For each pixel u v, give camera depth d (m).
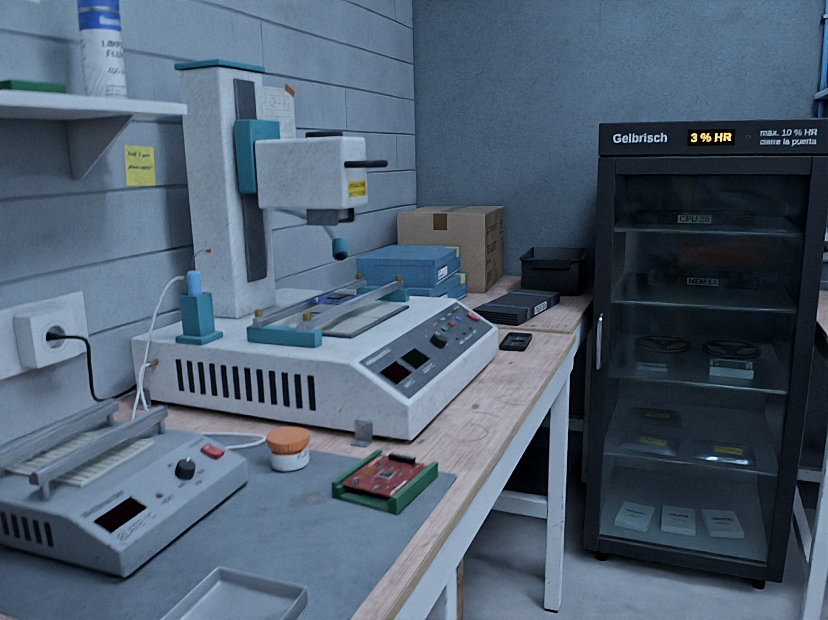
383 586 0.690
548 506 1.723
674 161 1.652
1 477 0.792
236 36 1.522
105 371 1.237
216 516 0.832
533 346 1.558
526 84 2.331
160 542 0.744
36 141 1.069
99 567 0.701
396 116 2.365
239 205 1.310
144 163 1.290
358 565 0.725
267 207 1.275
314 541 0.773
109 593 0.678
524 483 2.520
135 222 1.282
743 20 2.029
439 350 1.220
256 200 1.347
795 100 2.021
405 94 2.427
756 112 2.072
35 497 0.742
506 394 1.248
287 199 1.251
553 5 2.239
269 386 1.106
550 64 2.285
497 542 2.134
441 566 0.806
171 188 1.370
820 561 1.580
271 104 1.666
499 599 1.851
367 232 2.214
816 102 2.000
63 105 0.889
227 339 1.183
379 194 2.279
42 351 1.046
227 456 0.893
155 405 1.229
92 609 0.653
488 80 2.379
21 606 0.655
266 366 1.100
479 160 2.455
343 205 1.210
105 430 0.935
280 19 1.677
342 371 1.043
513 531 2.195
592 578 1.931
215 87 1.235
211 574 0.680
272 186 1.258
